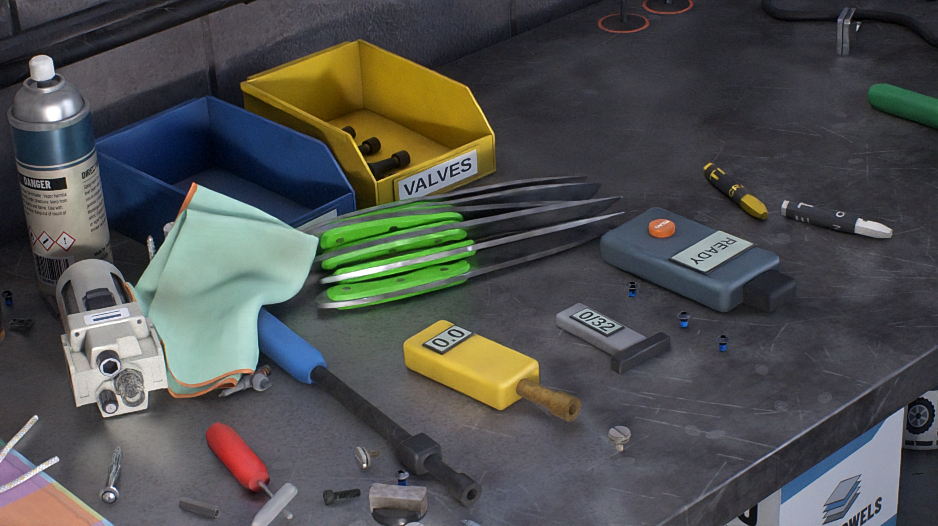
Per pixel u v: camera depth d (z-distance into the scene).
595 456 1.450
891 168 1.824
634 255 1.661
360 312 1.646
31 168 1.624
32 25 1.782
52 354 1.611
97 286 1.578
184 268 1.650
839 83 1.991
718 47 2.084
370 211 1.707
